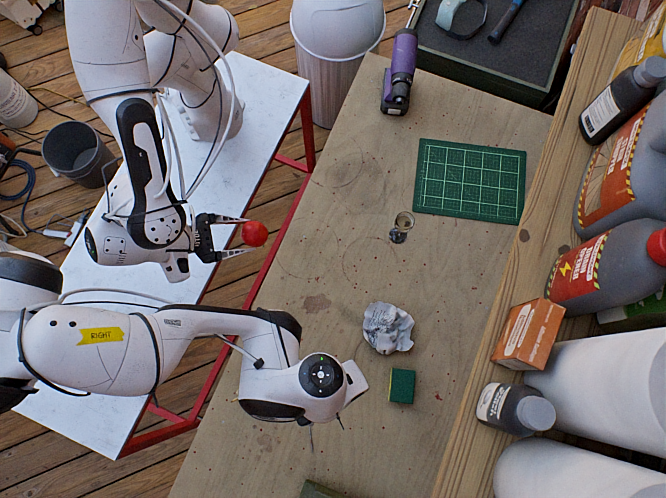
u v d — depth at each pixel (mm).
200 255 1044
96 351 612
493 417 602
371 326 1236
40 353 586
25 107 2272
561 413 593
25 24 2387
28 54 2460
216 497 1150
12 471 1977
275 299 1267
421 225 1317
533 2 1525
